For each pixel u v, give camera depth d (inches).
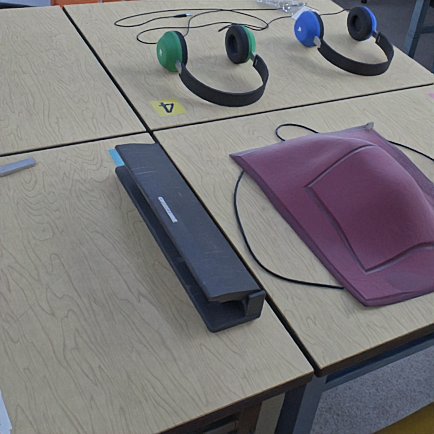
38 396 25.51
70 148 38.71
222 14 57.73
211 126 42.90
